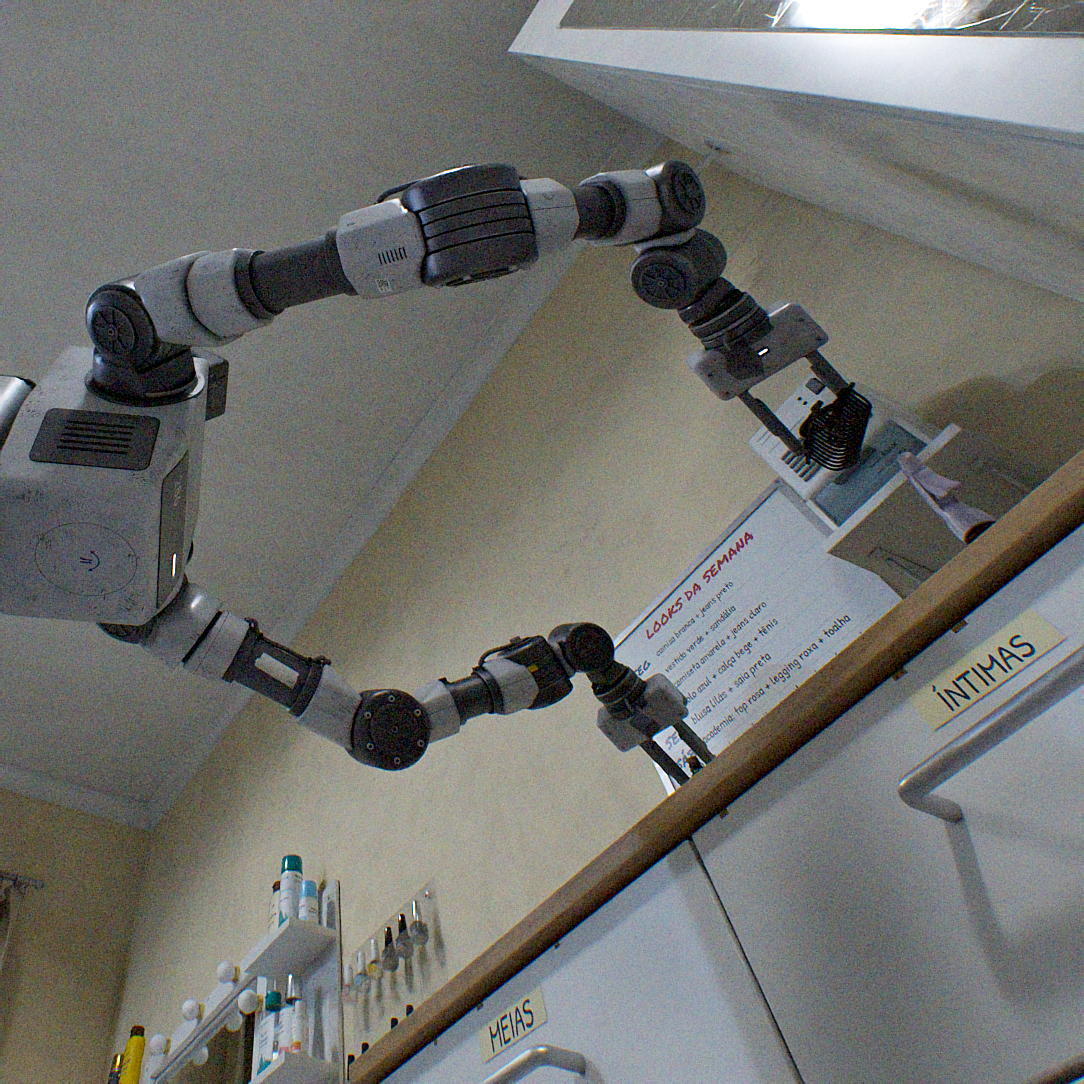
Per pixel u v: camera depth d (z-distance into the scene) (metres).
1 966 2.581
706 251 0.746
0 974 2.696
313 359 2.403
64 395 0.813
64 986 2.746
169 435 0.778
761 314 0.743
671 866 0.527
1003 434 0.921
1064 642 0.388
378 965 1.528
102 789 3.342
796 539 1.099
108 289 0.789
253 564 2.772
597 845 1.182
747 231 1.538
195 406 0.834
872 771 0.440
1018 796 0.377
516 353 2.246
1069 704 0.375
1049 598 0.402
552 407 1.916
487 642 1.701
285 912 1.762
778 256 1.422
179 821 3.074
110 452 0.755
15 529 0.745
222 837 2.583
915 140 0.525
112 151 2.128
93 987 2.780
